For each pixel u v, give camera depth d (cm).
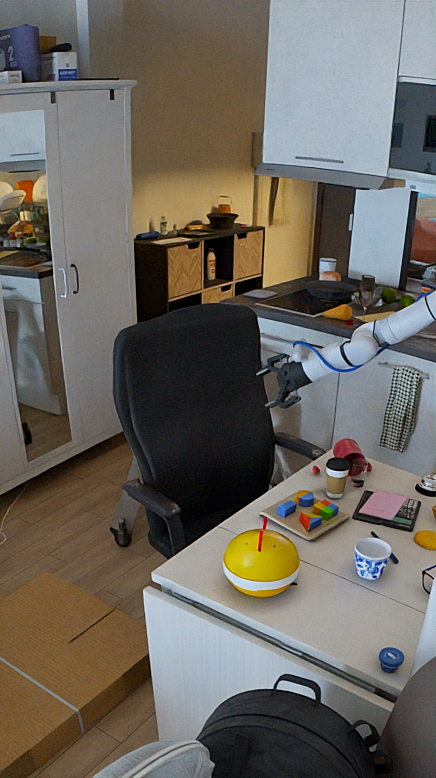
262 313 272.8
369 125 217.8
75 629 242.8
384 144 220.6
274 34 206.3
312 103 221.6
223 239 381.4
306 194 460.5
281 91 223.4
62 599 253.9
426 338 256.9
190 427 204.8
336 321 264.7
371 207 294.4
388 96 205.8
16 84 195.0
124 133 251.3
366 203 294.2
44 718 213.6
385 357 258.3
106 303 301.2
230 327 197.8
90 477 340.7
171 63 297.5
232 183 393.9
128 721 228.5
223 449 215.4
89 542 299.7
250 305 276.0
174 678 178.5
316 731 112.5
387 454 285.9
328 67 207.6
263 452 224.2
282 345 280.0
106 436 347.2
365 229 303.8
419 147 214.7
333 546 174.4
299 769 112.2
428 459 276.4
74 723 218.0
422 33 182.1
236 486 226.3
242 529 177.7
